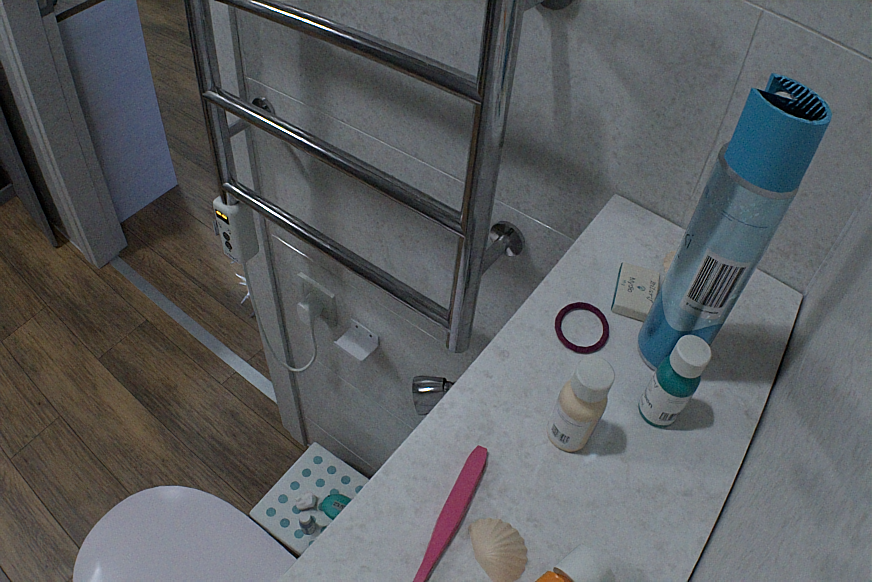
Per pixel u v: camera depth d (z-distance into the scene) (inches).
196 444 63.57
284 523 51.01
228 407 66.87
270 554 40.09
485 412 16.89
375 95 28.37
